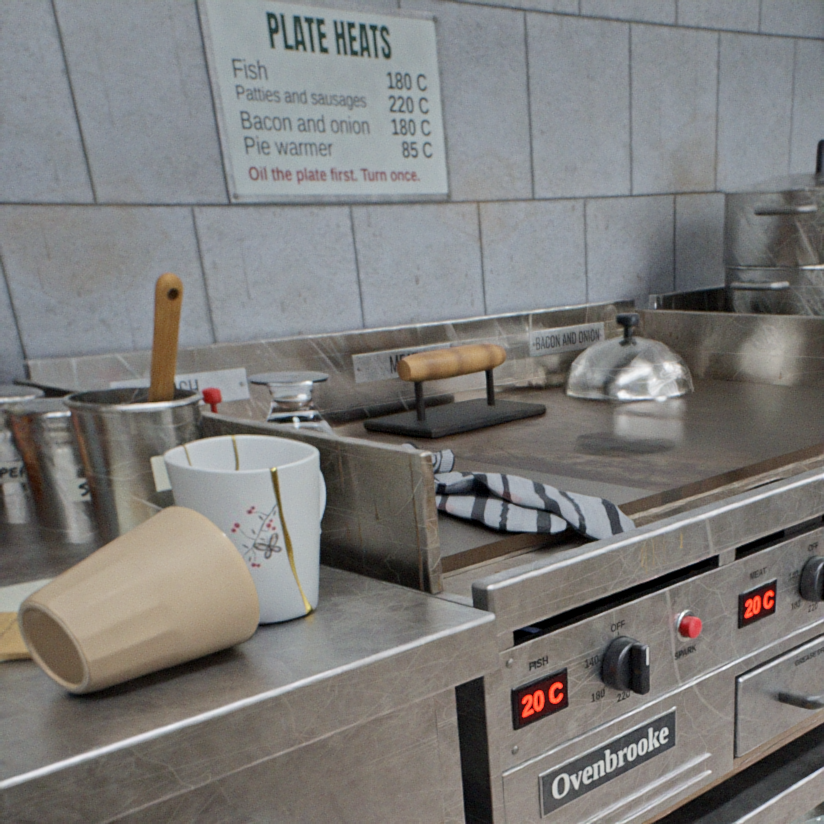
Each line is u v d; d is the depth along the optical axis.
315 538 0.781
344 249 1.465
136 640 0.660
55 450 0.938
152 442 0.854
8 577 0.881
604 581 0.928
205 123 1.310
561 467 1.210
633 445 1.301
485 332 1.568
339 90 1.410
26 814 0.588
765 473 1.221
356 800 0.764
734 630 1.113
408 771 0.792
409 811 0.802
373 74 1.438
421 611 0.799
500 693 0.894
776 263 1.720
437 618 0.785
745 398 1.567
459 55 1.528
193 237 1.325
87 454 0.862
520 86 1.609
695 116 1.874
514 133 1.619
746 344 1.673
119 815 0.624
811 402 1.521
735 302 1.797
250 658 0.722
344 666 0.710
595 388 1.576
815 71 2.070
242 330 1.390
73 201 1.230
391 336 1.460
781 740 1.226
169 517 0.696
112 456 0.854
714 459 1.226
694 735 1.098
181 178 1.303
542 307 1.727
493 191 1.614
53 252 1.226
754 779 1.243
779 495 1.084
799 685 1.213
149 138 1.271
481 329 1.562
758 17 1.930
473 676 0.790
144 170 1.273
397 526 0.879
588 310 1.701
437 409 1.474
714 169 1.936
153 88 1.264
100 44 1.220
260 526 0.746
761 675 1.153
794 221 1.690
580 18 1.660
